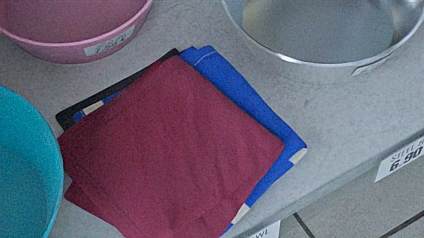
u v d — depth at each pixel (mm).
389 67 554
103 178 500
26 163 514
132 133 514
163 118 520
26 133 499
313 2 581
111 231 492
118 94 537
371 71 549
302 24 570
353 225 772
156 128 516
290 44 561
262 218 495
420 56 559
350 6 578
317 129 528
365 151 519
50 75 555
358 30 566
